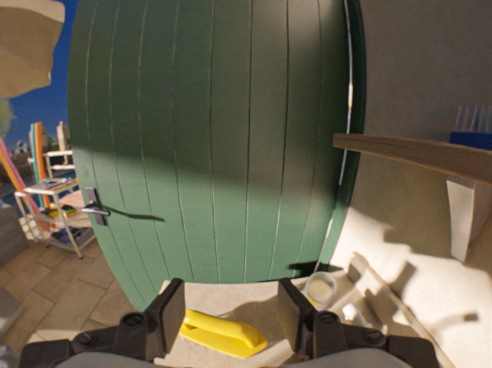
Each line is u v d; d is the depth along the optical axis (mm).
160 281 524
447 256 123
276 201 446
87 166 382
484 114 62
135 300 568
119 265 497
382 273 250
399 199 238
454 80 107
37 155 1099
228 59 335
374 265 278
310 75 353
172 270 506
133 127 364
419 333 109
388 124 261
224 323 187
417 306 145
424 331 106
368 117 318
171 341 54
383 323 188
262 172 419
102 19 261
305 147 407
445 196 144
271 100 369
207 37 314
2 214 669
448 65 108
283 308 76
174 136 380
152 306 54
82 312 647
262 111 375
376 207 299
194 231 460
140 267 500
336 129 397
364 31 264
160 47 312
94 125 351
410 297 166
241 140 393
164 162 396
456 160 51
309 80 357
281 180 429
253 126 385
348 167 390
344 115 386
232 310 273
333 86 363
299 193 444
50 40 436
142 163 393
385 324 182
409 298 167
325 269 467
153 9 275
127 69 319
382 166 285
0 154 647
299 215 465
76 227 1438
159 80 337
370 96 301
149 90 342
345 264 383
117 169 393
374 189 308
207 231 462
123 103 344
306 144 404
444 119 139
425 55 142
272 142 398
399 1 141
